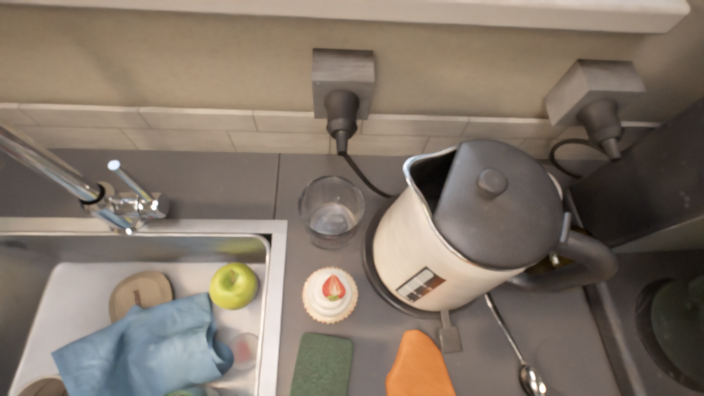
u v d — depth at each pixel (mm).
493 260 256
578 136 505
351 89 368
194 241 493
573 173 537
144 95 438
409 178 286
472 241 259
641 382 394
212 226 478
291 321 434
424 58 388
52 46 366
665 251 464
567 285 340
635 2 302
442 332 402
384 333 435
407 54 382
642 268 452
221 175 515
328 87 365
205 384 531
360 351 425
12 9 326
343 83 360
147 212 422
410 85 428
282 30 351
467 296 341
